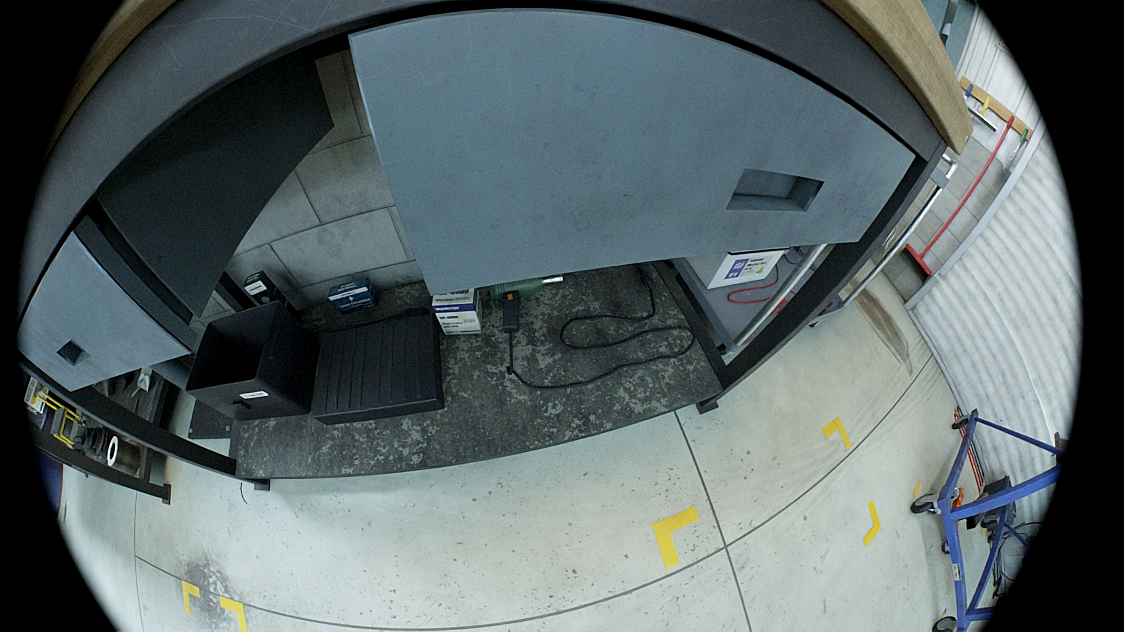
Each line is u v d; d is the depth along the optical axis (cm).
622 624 46.6
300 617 37.0
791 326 46.0
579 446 74.2
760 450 71.8
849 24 5.8
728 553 55.2
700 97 10.7
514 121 10.6
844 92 9.6
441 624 44.9
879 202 20.1
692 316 83.0
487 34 7.4
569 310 82.7
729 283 89.0
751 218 18.6
